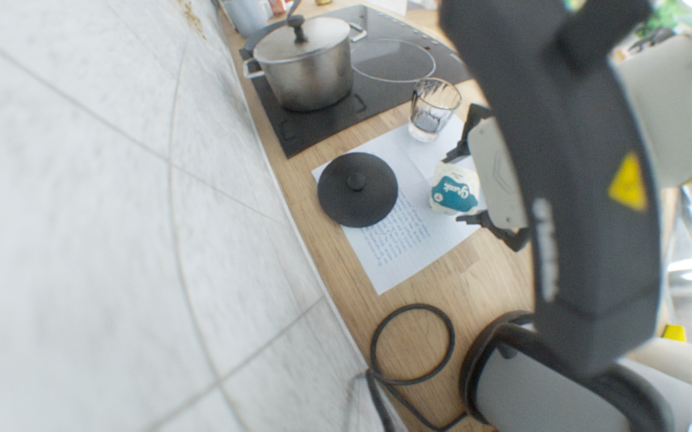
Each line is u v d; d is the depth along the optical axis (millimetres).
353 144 289
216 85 198
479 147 135
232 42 515
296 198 276
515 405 85
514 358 121
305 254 246
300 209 270
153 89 69
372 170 257
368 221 240
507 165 111
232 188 132
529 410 71
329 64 232
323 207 254
